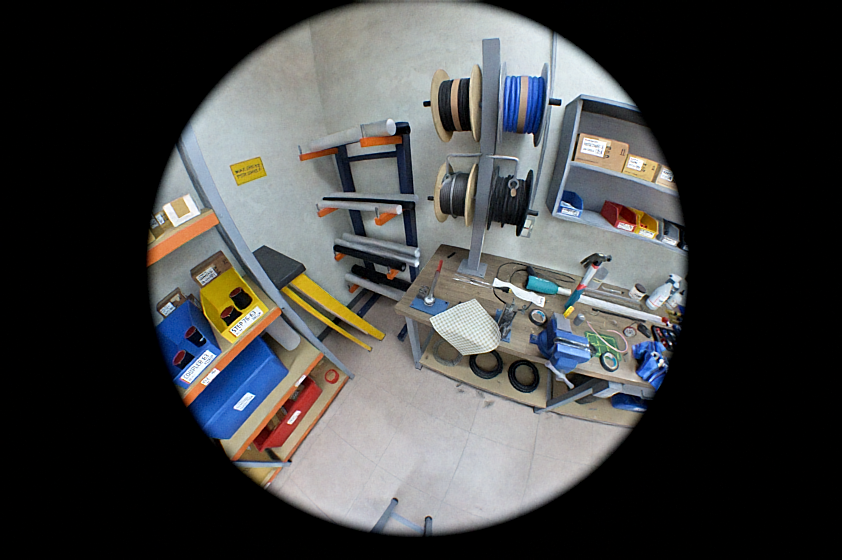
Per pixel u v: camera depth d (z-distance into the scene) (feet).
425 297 2.642
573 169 2.018
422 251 4.617
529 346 1.975
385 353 4.940
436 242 4.228
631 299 2.157
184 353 1.199
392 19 1.626
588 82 1.254
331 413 3.539
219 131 1.728
